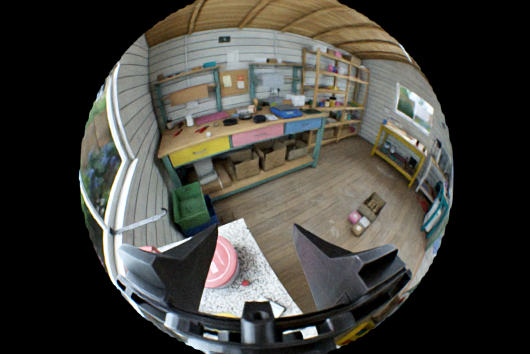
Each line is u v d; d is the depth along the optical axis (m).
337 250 0.072
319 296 0.067
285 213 1.707
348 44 1.527
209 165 1.805
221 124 1.448
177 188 1.299
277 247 1.390
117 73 0.281
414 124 1.777
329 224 1.566
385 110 2.378
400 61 1.229
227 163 2.172
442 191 0.861
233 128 1.354
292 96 1.887
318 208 1.746
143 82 0.875
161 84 1.190
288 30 1.358
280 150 1.920
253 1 0.558
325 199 1.849
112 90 0.335
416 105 1.543
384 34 0.532
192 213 1.283
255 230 1.542
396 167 2.143
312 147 2.652
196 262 0.072
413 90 1.401
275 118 1.509
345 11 0.472
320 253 0.074
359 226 1.430
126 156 0.628
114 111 0.439
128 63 0.388
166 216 1.022
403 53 0.703
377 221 1.515
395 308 0.355
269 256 1.317
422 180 1.618
